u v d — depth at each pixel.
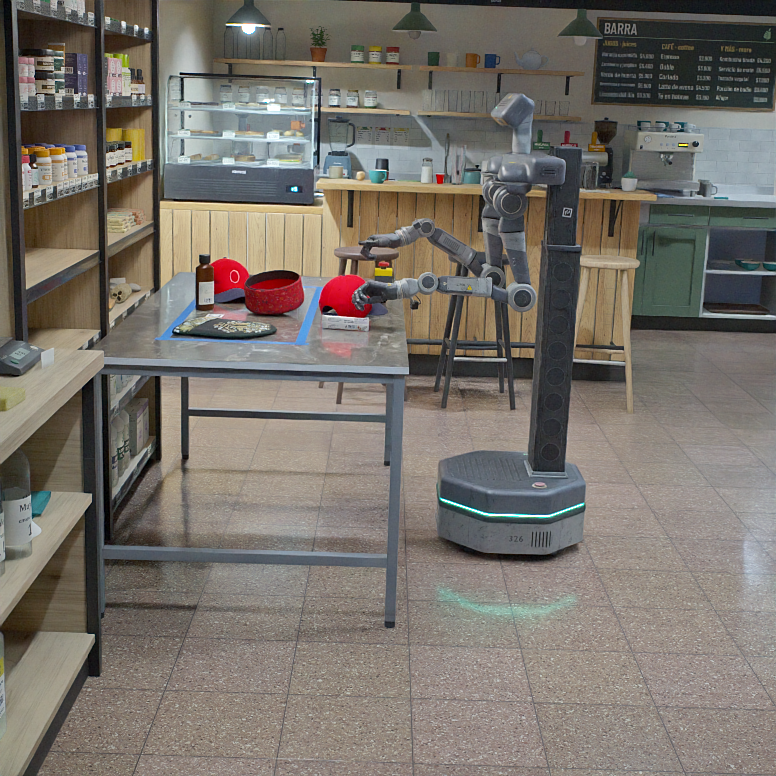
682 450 5.478
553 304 4.039
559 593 3.834
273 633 3.477
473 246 6.600
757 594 3.884
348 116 8.636
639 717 3.076
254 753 2.844
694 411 6.187
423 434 5.583
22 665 2.972
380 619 3.596
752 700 3.186
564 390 4.108
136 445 4.759
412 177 8.722
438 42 8.528
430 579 3.908
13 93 2.919
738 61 8.544
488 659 3.364
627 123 8.655
